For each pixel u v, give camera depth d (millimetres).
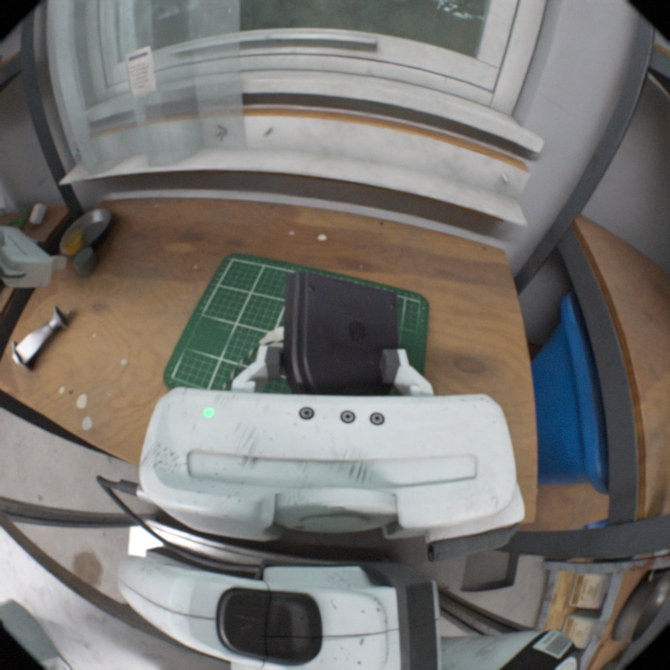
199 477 122
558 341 412
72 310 357
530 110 268
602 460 245
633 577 336
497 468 129
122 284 388
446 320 397
